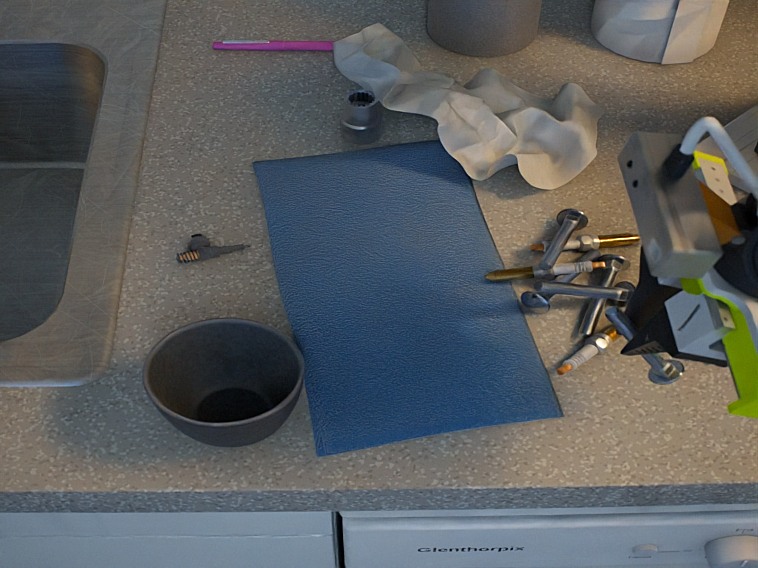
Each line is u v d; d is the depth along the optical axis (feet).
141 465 2.447
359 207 2.918
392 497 2.452
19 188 3.714
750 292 2.014
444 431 2.493
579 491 2.444
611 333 2.632
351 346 2.637
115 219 2.885
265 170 3.000
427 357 2.621
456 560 2.807
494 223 2.899
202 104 3.181
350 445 2.470
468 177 2.996
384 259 2.809
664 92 3.224
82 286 2.752
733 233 1.928
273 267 2.803
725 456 2.466
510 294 2.746
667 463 2.455
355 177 2.984
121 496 2.430
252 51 3.329
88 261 2.803
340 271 2.781
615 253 2.837
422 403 2.539
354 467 2.447
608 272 2.739
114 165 3.015
